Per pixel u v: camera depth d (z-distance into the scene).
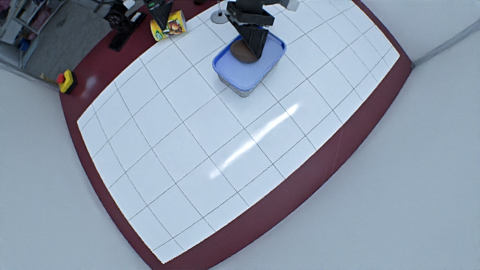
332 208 0.339
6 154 0.168
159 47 0.522
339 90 0.503
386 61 0.519
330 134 0.487
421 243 0.103
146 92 0.504
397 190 0.215
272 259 0.320
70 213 0.314
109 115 0.497
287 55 0.516
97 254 0.307
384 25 0.545
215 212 0.465
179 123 0.493
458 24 0.179
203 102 0.499
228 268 0.389
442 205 0.109
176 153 0.483
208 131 0.490
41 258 0.139
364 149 0.440
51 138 0.382
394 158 0.288
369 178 0.316
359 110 0.498
